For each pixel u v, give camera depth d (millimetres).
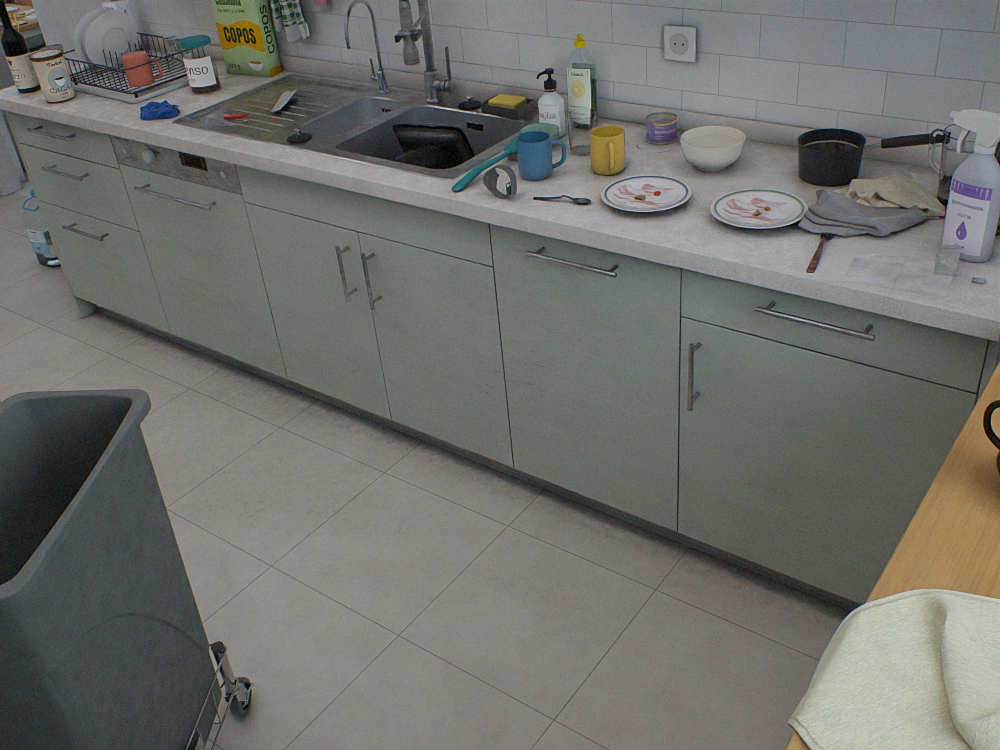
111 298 3670
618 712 2154
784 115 2372
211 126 2898
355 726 2183
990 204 1775
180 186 3030
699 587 2438
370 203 2544
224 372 3474
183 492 2929
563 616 2397
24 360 3667
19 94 3374
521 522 2691
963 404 1829
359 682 2284
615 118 2651
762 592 2406
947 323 1728
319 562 2629
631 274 2147
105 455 1612
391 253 2591
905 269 1845
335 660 2344
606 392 2368
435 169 2463
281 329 3084
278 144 2716
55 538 1452
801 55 2277
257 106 3034
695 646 2286
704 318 2087
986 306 1714
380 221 2555
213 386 3404
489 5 2725
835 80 2258
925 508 1281
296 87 3175
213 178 2905
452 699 2221
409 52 2608
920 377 1855
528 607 2431
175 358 3584
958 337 1771
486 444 2747
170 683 1866
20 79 3347
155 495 1815
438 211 2409
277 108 2991
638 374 2278
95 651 1603
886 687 1050
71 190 3451
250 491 2905
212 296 3234
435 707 2207
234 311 3198
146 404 1739
